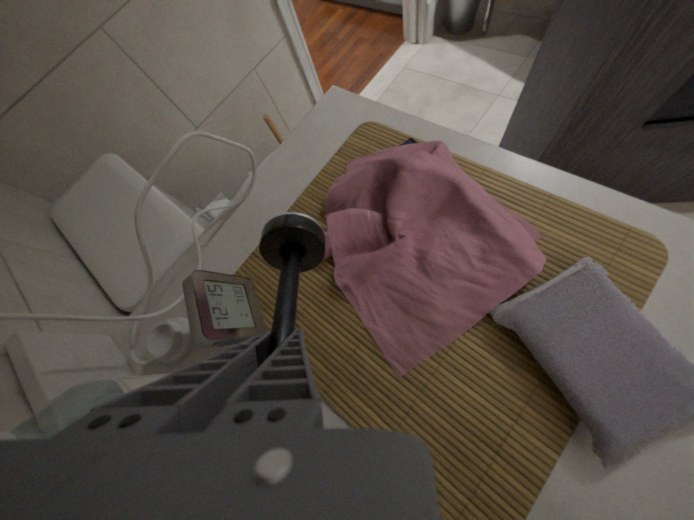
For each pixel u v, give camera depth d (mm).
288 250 177
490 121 1360
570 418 237
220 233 403
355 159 382
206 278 293
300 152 422
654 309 253
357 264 304
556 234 291
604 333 227
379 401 275
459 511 233
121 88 702
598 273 248
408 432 261
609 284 242
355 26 1864
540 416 242
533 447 236
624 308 231
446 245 291
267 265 360
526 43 1477
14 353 282
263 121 1078
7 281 377
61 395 264
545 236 293
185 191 981
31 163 649
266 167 427
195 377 92
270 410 66
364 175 326
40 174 670
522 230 281
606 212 291
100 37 628
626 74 603
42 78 595
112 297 484
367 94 1612
